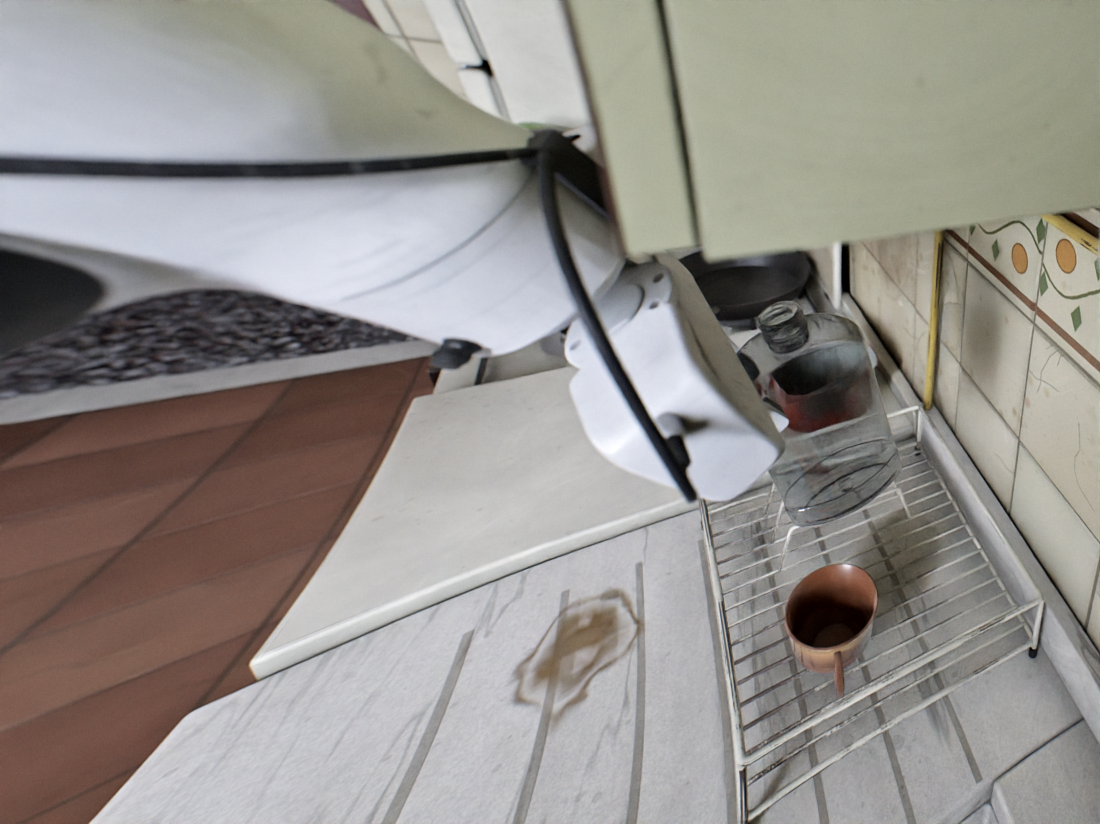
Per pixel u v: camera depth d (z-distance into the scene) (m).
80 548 1.808
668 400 0.272
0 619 1.701
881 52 0.176
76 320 0.230
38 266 0.217
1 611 1.715
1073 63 0.211
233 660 1.561
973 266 0.721
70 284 0.221
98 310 0.234
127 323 2.481
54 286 0.220
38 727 1.532
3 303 0.218
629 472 0.802
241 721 0.624
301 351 2.362
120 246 0.222
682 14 0.149
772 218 0.181
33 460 2.026
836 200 0.188
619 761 0.566
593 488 0.777
